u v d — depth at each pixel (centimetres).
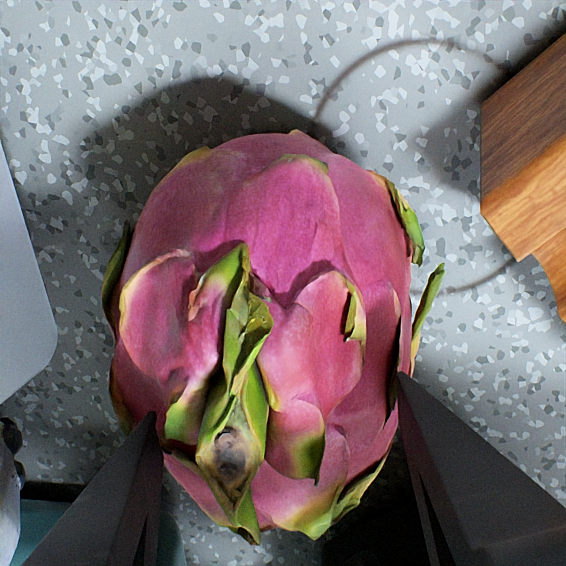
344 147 29.6
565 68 25.9
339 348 22.3
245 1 27.8
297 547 38.2
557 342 32.0
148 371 22.6
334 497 23.7
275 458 22.2
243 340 20.8
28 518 36.6
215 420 20.3
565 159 24.6
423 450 21.4
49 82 29.9
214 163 24.7
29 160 31.3
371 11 27.5
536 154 25.0
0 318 30.0
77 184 31.5
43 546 20.0
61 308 34.0
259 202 22.8
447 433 21.2
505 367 32.8
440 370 33.2
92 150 30.8
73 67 29.5
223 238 22.5
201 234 22.8
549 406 33.3
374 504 36.5
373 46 28.0
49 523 36.4
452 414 21.8
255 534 21.8
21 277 30.0
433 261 31.1
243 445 20.4
